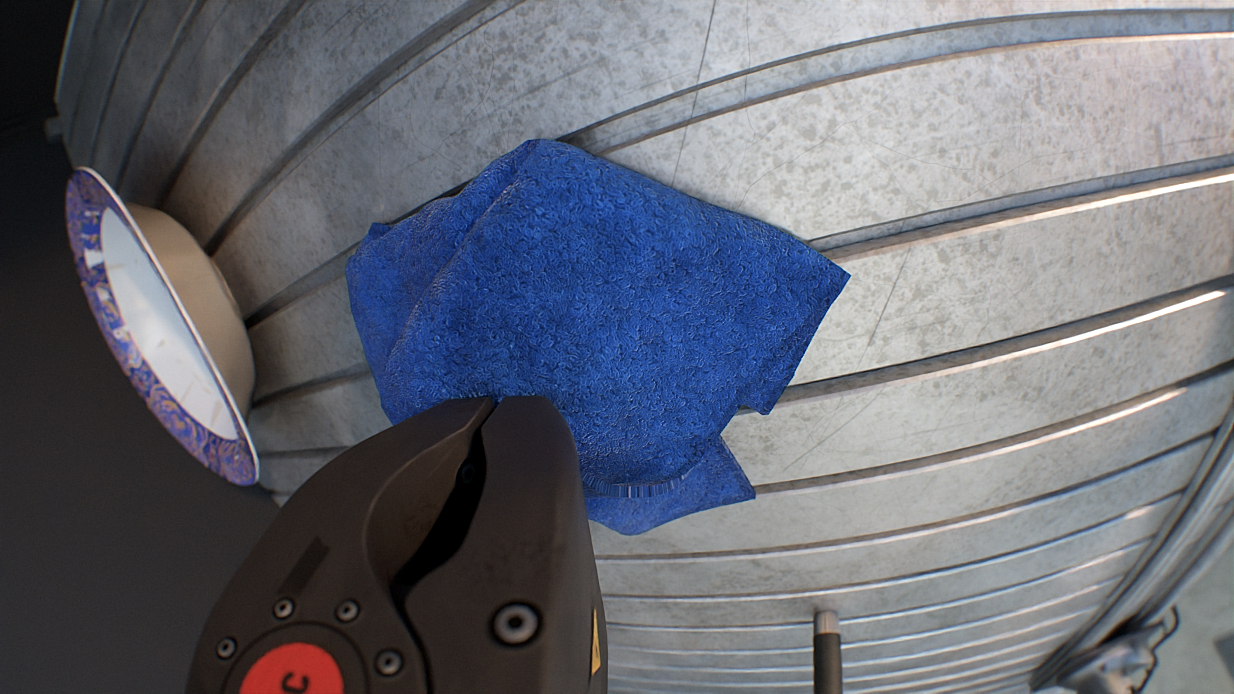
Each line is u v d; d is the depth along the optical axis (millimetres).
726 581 251
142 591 229
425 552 93
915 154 109
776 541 218
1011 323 126
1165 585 171
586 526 95
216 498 340
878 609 241
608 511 190
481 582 59
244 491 374
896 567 212
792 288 133
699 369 151
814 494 192
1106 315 116
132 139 180
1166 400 112
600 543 255
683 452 160
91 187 128
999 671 292
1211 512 127
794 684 351
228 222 200
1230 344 84
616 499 188
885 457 171
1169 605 164
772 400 159
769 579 240
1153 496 139
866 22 94
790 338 141
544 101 129
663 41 111
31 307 180
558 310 135
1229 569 303
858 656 291
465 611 54
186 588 274
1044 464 151
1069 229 102
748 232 128
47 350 194
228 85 149
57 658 122
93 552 196
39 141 174
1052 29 79
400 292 162
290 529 67
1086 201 97
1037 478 156
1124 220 91
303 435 288
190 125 162
